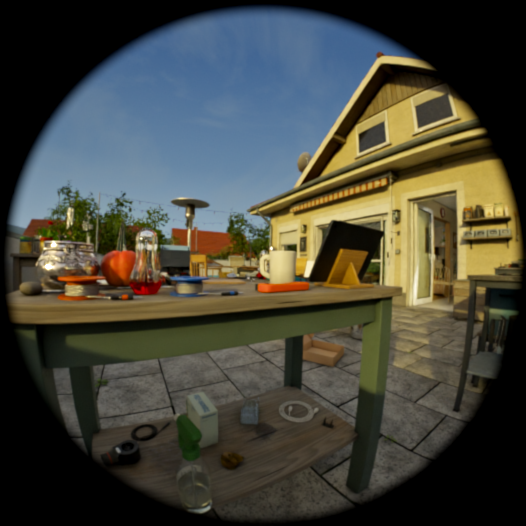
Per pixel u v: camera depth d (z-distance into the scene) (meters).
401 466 0.726
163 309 0.319
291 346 0.978
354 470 0.654
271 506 0.601
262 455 0.580
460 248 3.545
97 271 0.403
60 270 0.338
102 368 1.492
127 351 0.327
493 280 0.928
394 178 4.530
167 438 0.622
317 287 0.584
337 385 1.421
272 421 0.734
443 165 3.745
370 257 0.671
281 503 0.614
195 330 0.381
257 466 0.540
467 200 3.426
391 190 4.688
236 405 0.823
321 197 6.240
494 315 1.218
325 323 0.537
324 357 1.746
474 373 0.973
